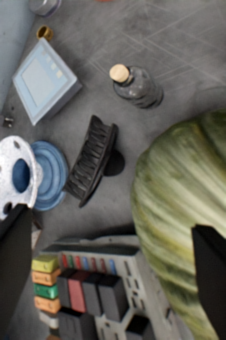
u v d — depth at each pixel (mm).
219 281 58
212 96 197
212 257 61
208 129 123
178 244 110
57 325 185
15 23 446
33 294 286
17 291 74
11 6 429
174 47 234
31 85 354
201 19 222
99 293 172
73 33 365
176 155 126
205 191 105
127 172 236
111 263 183
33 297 284
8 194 286
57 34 398
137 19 279
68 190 219
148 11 270
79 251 211
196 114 203
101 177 232
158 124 226
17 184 305
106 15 320
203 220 101
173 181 118
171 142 136
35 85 346
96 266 193
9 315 66
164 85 232
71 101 327
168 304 180
